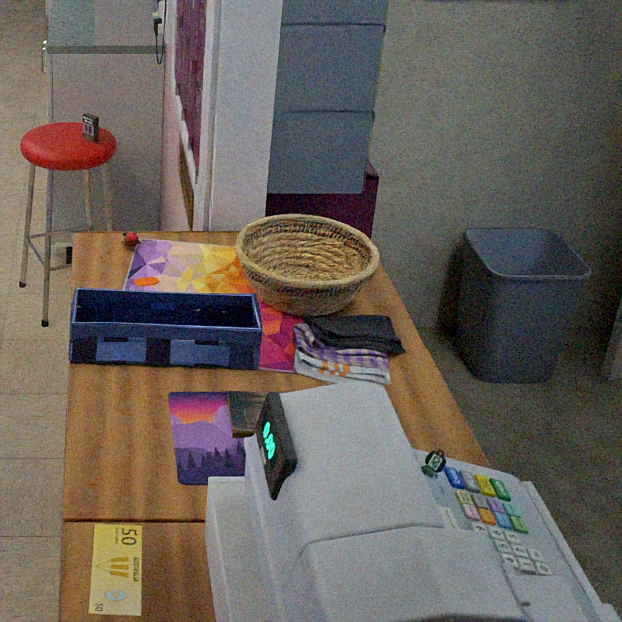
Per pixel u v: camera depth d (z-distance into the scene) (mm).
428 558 928
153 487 1431
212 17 1975
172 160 3161
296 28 2091
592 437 2909
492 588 901
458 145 3151
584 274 2951
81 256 2052
